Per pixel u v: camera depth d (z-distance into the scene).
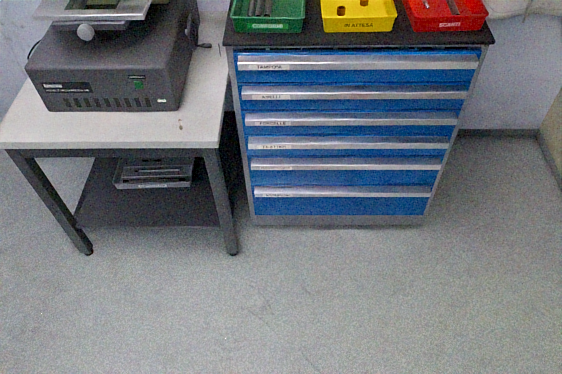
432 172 1.625
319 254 1.832
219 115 1.365
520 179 2.064
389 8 1.259
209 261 1.819
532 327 1.633
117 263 1.819
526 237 1.870
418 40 1.211
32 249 1.866
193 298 1.720
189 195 1.787
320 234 1.892
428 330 1.630
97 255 1.843
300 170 1.623
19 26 1.801
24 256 1.845
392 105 1.383
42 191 1.510
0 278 1.784
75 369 1.561
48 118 1.367
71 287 1.755
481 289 1.728
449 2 1.291
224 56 1.552
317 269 1.790
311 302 1.703
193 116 1.363
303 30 1.248
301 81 1.316
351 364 1.559
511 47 1.858
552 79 1.981
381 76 1.299
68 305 1.709
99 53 1.285
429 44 1.214
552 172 2.087
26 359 1.585
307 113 1.406
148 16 1.405
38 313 1.691
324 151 1.545
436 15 1.279
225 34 1.241
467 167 2.114
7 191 2.061
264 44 1.218
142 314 1.682
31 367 1.567
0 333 1.644
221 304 1.703
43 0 1.258
